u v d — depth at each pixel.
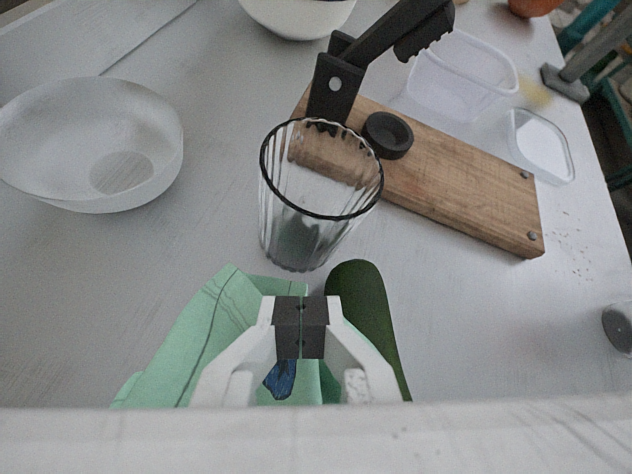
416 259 0.236
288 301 0.093
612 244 0.319
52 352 0.147
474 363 0.208
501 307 0.237
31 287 0.157
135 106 0.198
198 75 0.266
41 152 0.174
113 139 0.203
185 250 0.190
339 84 0.200
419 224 0.254
